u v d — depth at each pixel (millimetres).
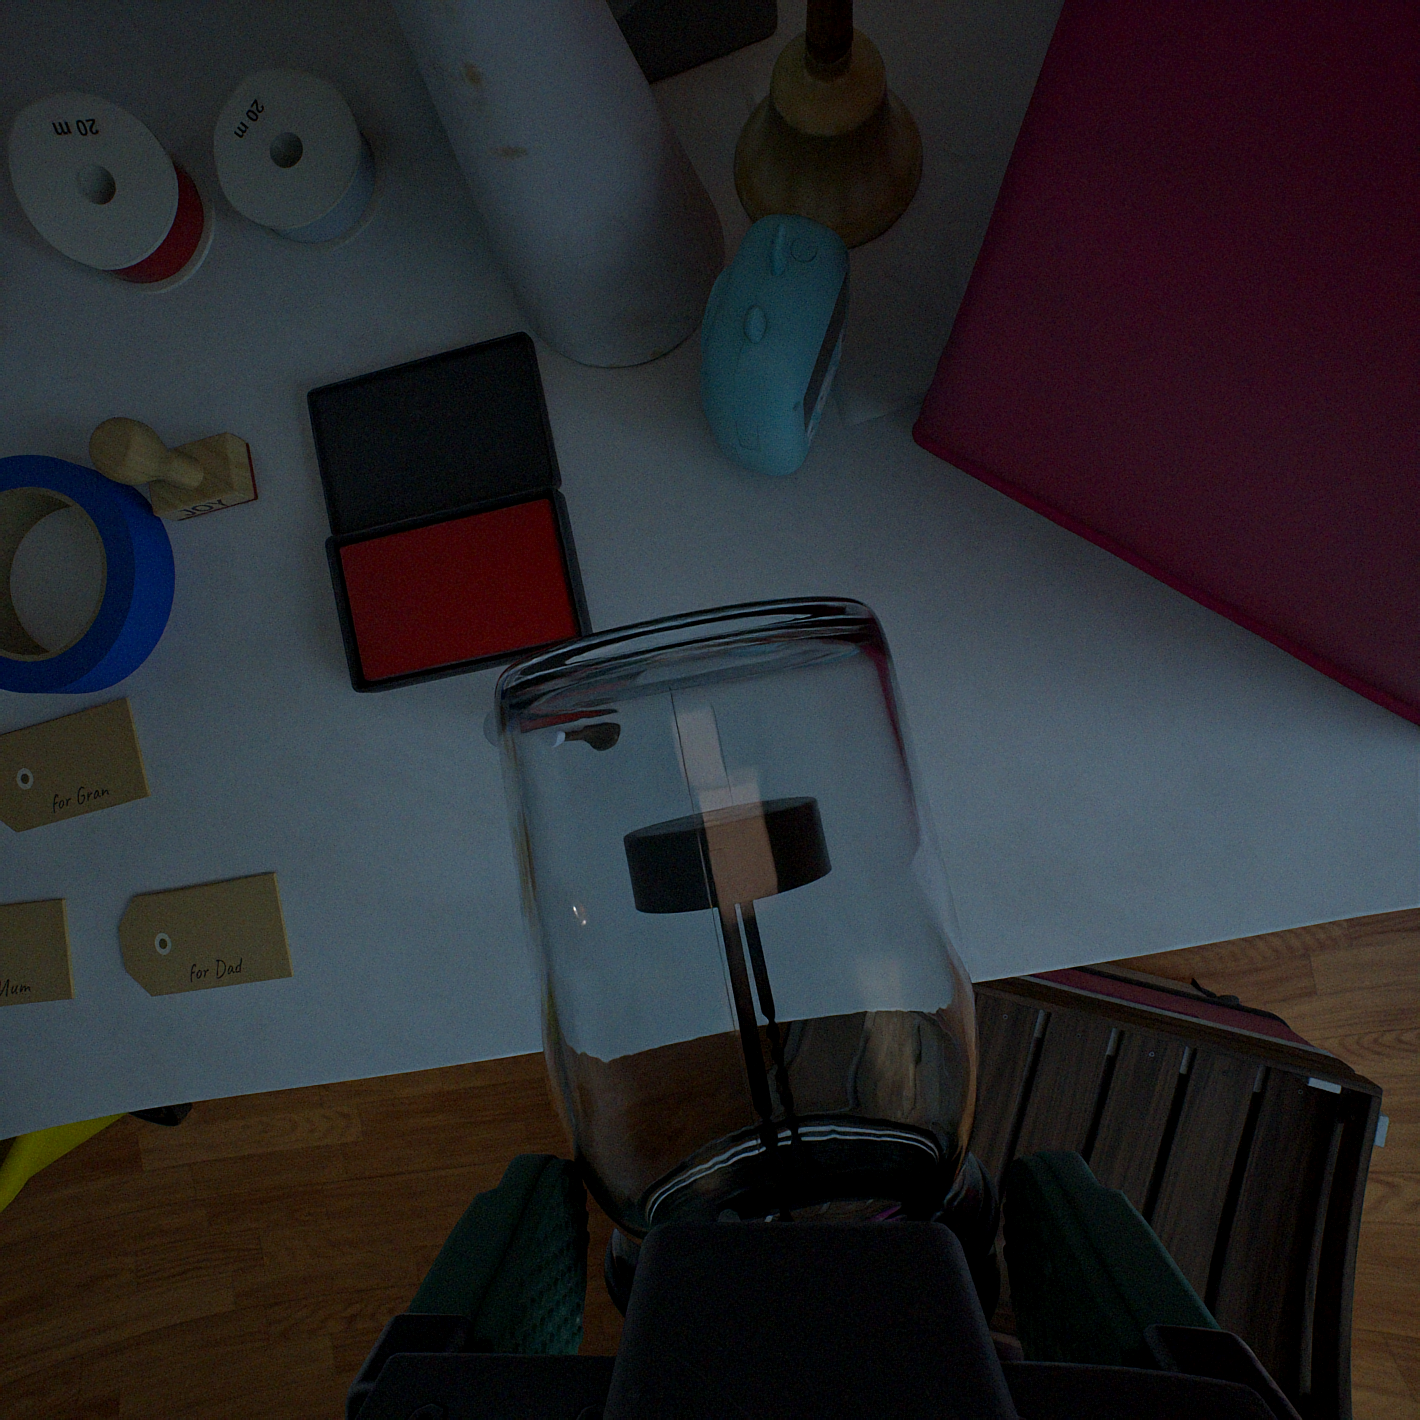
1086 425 255
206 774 402
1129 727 351
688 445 373
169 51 403
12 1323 1249
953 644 359
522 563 368
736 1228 82
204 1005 403
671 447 374
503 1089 1161
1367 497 209
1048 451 291
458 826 387
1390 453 187
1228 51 125
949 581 359
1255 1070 790
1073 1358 117
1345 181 134
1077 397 243
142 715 407
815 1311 71
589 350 361
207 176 402
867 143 325
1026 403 269
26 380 414
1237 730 345
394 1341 102
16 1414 1245
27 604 415
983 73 356
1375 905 339
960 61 358
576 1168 152
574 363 379
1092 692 352
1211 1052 796
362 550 377
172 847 405
